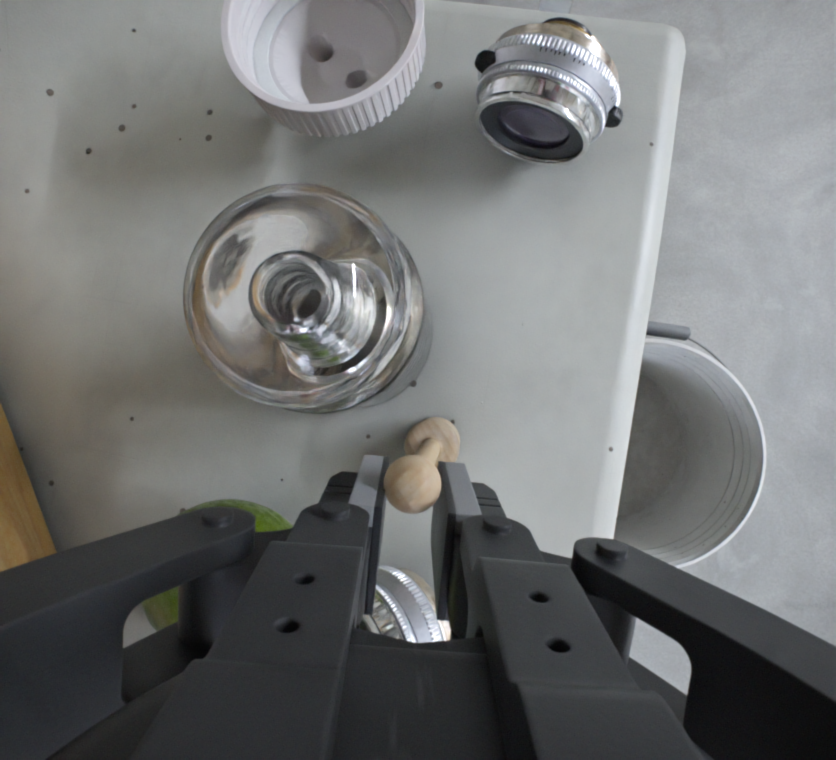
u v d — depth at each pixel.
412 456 0.109
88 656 0.062
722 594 0.075
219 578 0.079
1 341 0.233
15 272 0.234
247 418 0.221
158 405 0.225
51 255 0.233
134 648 0.079
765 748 0.062
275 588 0.057
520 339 0.213
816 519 0.888
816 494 0.890
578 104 0.173
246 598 0.055
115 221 0.231
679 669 0.893
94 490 0.225
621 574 0.079
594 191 0.214
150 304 0.228
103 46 0.237
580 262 0.213
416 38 0.169
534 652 0.050
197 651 0.080
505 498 0.210
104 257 0.231
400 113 0.223
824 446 0.893
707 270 0.927
